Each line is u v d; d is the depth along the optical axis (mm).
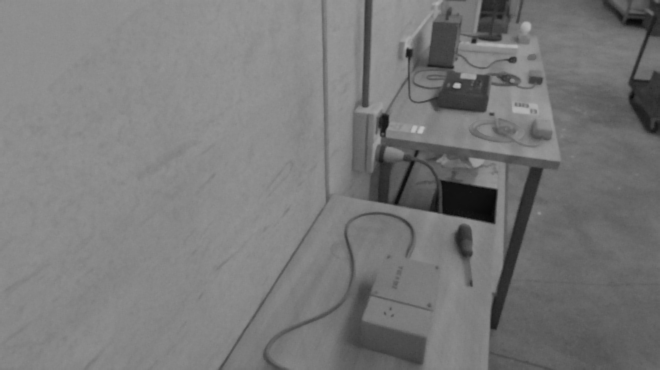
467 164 2705
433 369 773
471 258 1019
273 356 800
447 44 2190
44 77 378
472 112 1765
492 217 2145
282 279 970
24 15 353
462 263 1005
